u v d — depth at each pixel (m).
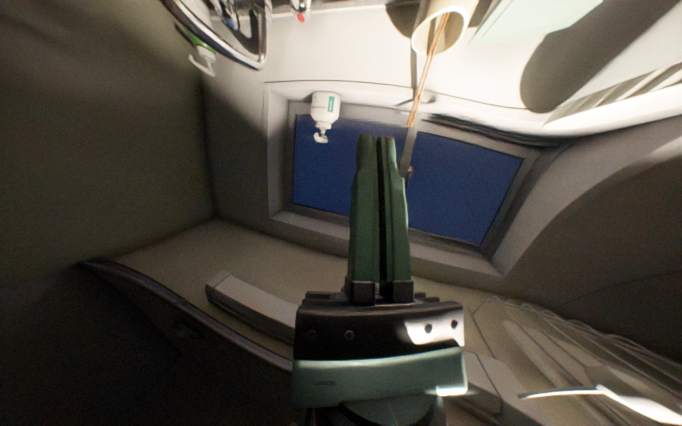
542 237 0.321
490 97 0.260
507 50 0.233
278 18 0.299
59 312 0.312
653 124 0.253
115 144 0.302
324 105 0.365
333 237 0.491
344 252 0.508
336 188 0.538
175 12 0.172
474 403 0.185
